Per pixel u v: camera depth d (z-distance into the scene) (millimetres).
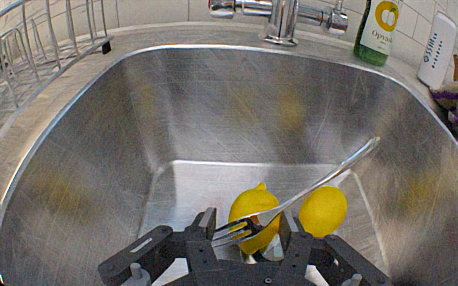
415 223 157
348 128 283
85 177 132
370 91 240
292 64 223
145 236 95
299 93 248
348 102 254
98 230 138
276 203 210
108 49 204
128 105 212
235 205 211
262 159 322
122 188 195
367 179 281
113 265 62
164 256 101
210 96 251
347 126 281
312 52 227
